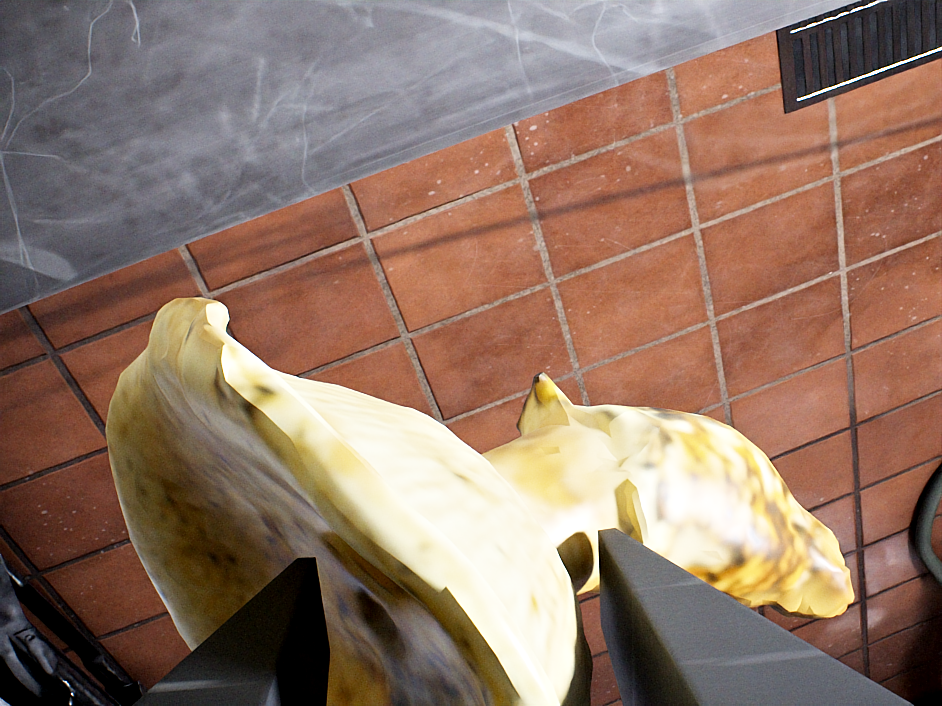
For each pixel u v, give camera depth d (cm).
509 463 14.0
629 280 174.8
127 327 152.9
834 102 166.8
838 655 258.3
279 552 14.3
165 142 24.3
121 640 187.5
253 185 25.5
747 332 188.8
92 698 173.0
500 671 10.6
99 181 24.3
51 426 158.4
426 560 10.6
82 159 23.9
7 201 23.9
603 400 188.0
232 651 11.8
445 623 10.8
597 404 188.1
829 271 186.3
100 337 152.5
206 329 11.8
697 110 160.5
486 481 12.6
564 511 13.8
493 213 160.3
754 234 176.9
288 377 12.7
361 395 13.2
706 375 191.7
